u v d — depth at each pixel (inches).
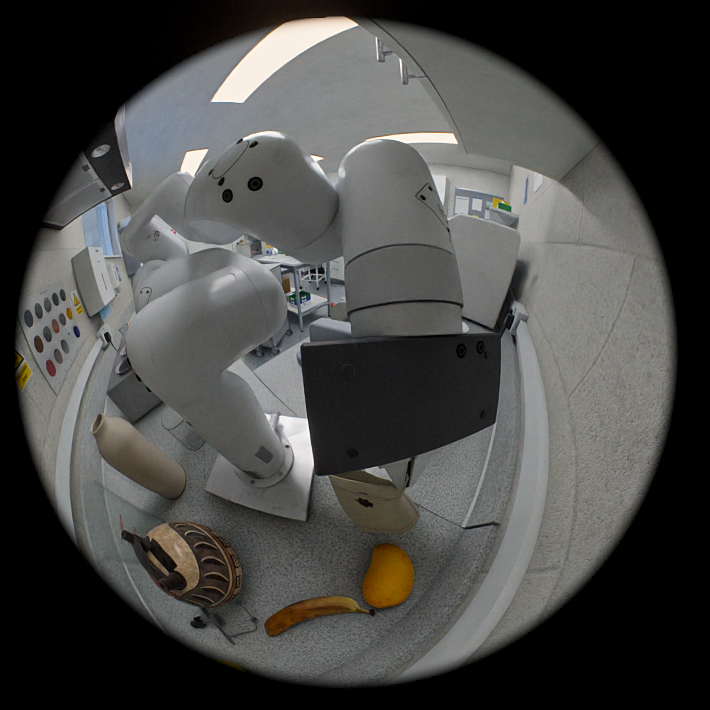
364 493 5.54
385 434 3.44
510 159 7.83
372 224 3.30
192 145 27.63
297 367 20.81
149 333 3.45
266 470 9.86
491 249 21.57
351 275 3.91
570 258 6.83
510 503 5.96
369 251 3.47
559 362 7.58
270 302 6.60
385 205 3.10
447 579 4.39
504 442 10.47
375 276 3.39
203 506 8.42
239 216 3.17
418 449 3.63
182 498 8.29
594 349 3.96
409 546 7.55
